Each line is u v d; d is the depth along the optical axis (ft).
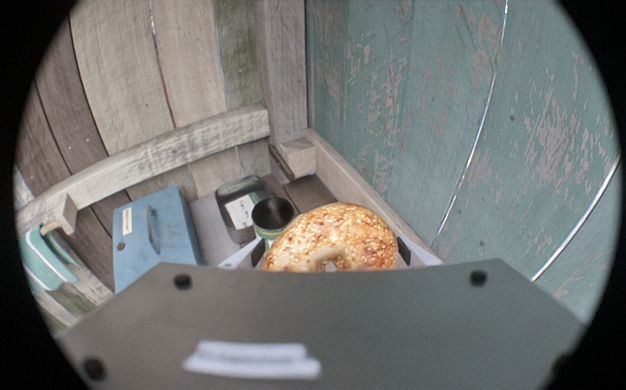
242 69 1.795
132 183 1.684
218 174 2.248
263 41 1.557
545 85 0.522
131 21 1.154
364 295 0.238
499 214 0.844
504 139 0.736
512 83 0.629
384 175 1.451
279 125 1.943
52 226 1.201
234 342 0.167
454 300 0.209
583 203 0.499
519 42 0.539
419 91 1.014
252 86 1.919
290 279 0.275
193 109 1.795
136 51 1.305
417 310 0.203
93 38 1.052
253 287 0.255
